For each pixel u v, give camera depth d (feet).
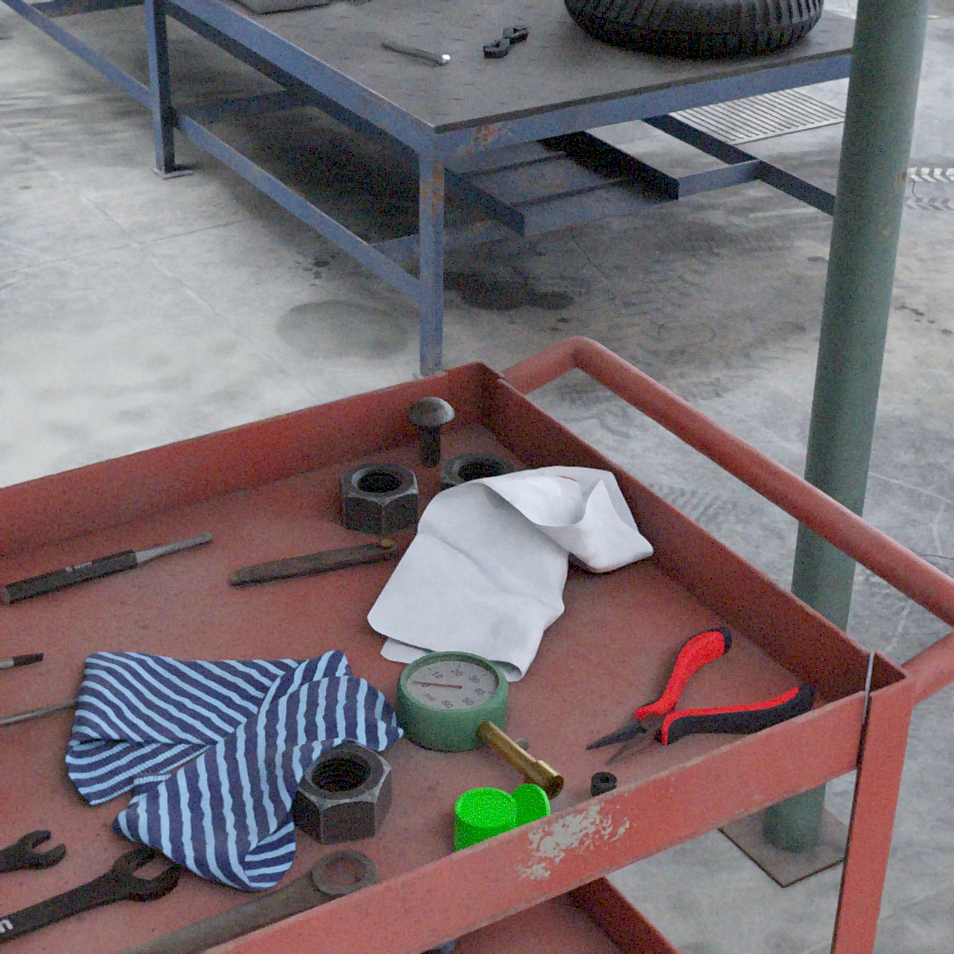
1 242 11.189
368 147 12.660
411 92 9.391
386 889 2.710
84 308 10.408
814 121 13.194
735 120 13.186
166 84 11.995
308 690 3.303
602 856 2.938
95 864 2.951
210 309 10.440
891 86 5.235
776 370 9.865
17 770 3.148
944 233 11.509
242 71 14.025
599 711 3.312
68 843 2.993
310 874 2.901
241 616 3.552
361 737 3.165
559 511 3.587
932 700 7.393
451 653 3.310
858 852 3.290
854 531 3.528
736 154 11.590
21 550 3.734
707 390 9.657
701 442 3.860
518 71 9.703
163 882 2.890
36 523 3.725
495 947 4.255
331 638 3.494
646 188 10.913
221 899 2.888
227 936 2.787
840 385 5.702
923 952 6.194
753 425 9.338
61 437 9.135
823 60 10.087
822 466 5.856
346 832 2.994
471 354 9.977
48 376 9.692
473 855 2.777
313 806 2.970
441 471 3.870
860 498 5.924
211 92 13.601
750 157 11.481
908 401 9.583
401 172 12.258
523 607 3.474
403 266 10.959
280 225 11.468
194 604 3.584
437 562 3.500
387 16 10.519
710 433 3.850
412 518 3.829
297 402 9.482
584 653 3.463
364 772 3.055
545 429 3.961
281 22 10.395
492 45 9.967
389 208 11.727
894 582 3.442
